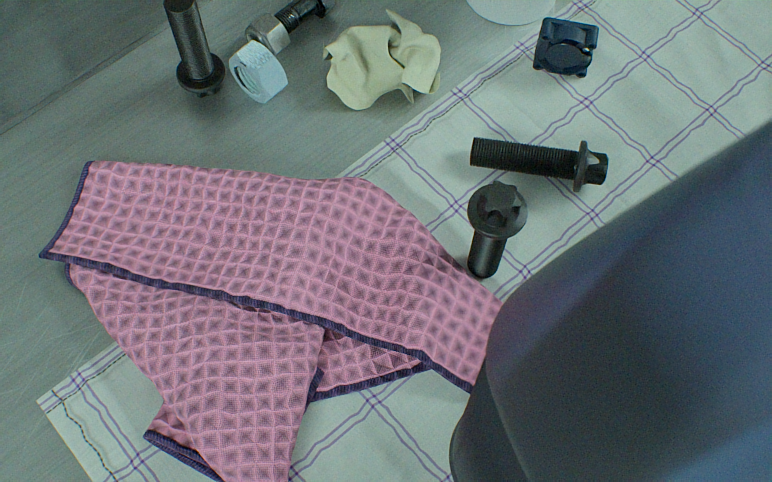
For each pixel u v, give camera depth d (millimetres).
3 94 458
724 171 135
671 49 479
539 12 481
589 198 436
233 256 405
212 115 459
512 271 417
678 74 471
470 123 456
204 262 409
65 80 462
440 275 395
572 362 183
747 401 139
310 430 383
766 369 132
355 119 458
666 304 150
